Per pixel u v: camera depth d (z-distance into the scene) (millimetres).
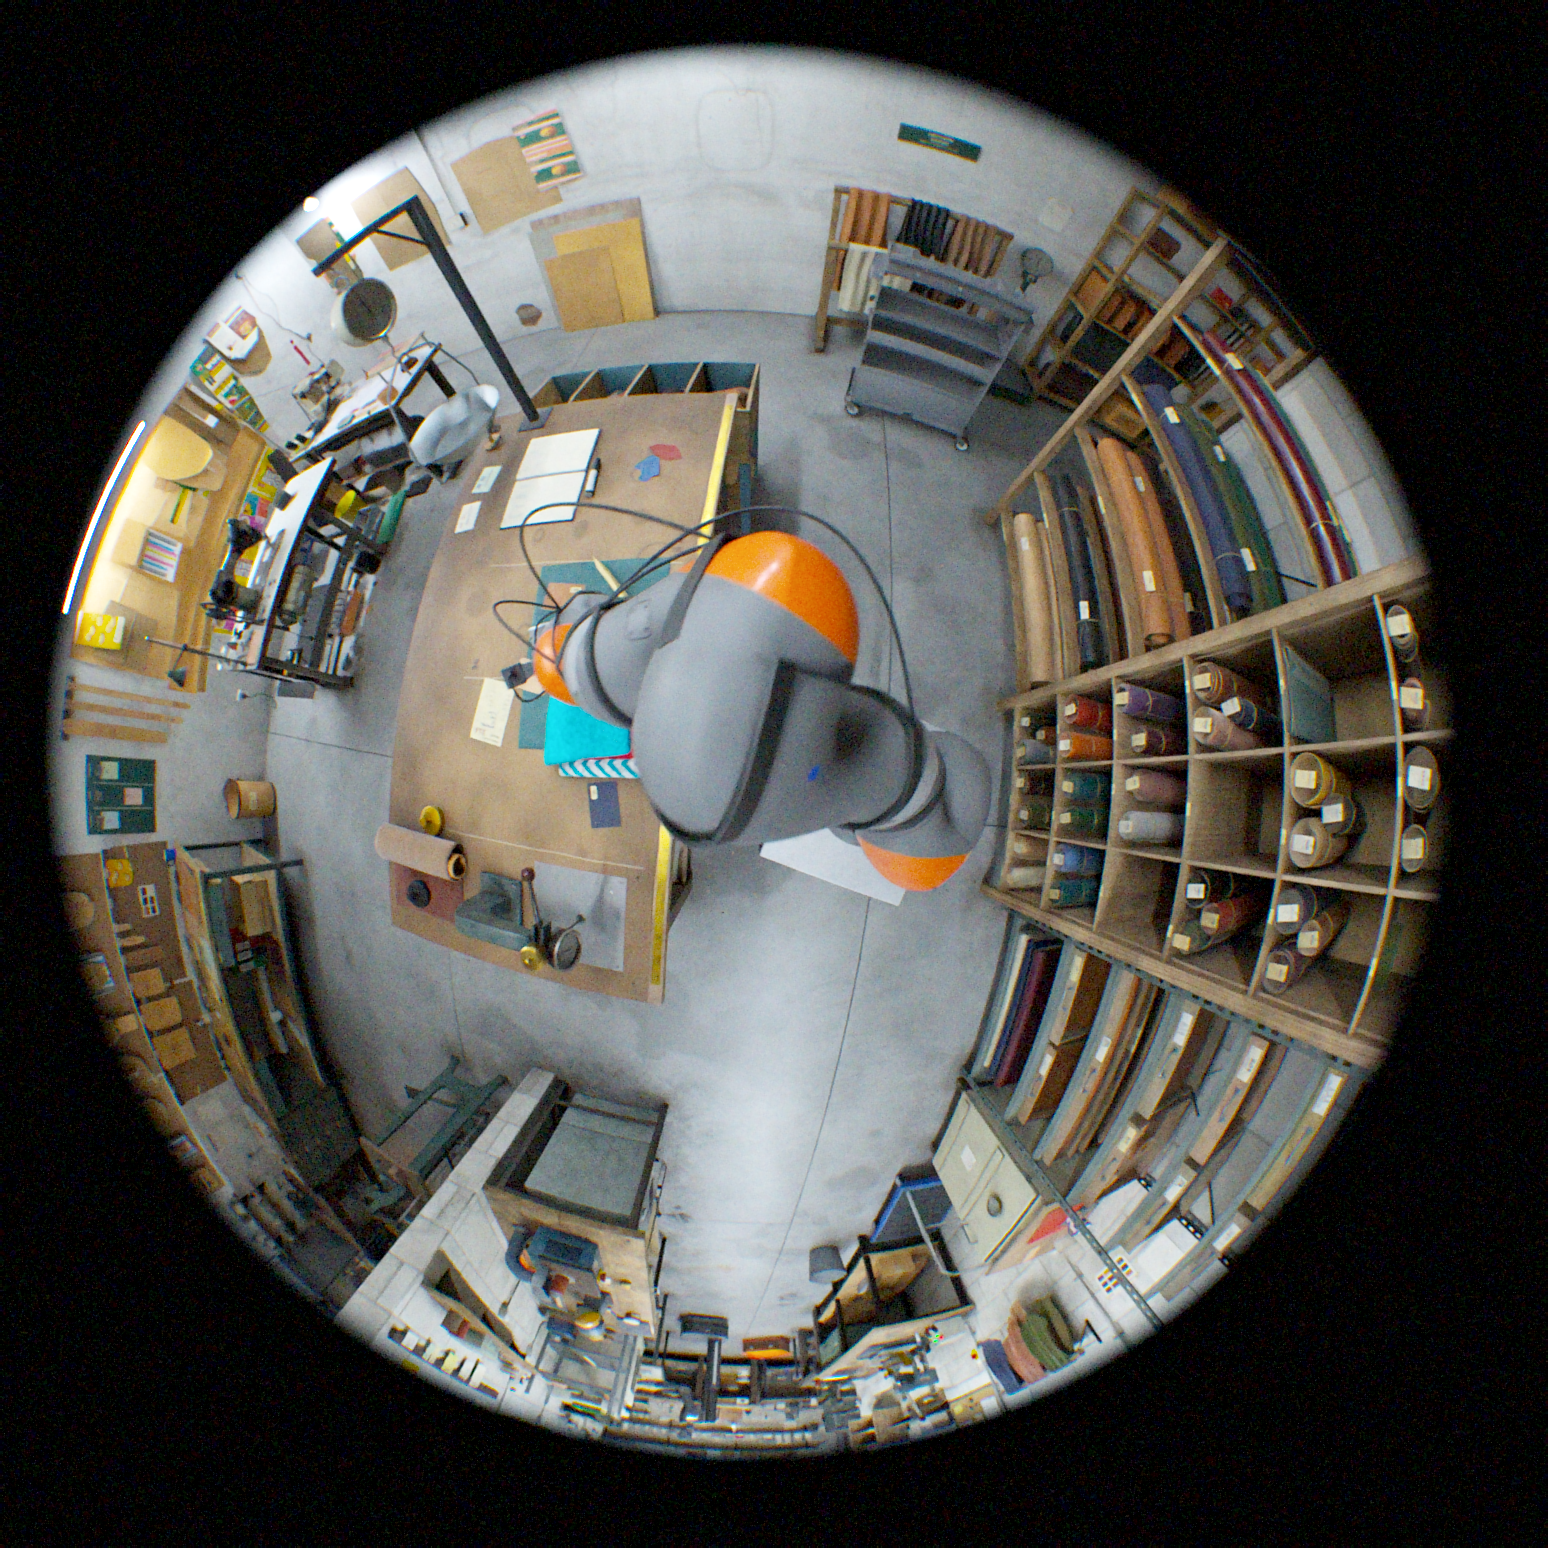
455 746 866
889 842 450
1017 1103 1131
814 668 234
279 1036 1274
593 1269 633
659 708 236
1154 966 656
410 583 1788
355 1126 1483
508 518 896
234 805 1394
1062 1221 611
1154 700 898
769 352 1889
